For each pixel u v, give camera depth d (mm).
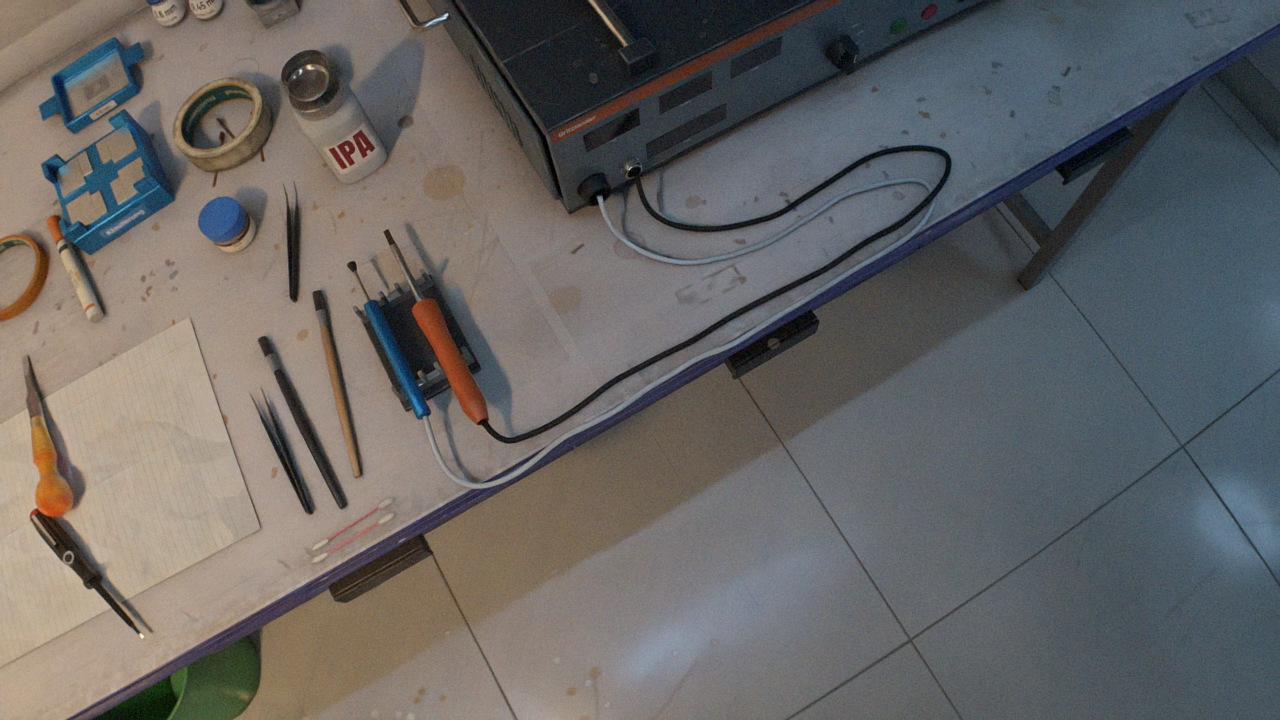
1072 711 1235
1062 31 752
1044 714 1238
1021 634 1282
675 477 1404
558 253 702
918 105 731
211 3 808
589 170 657
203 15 814
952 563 1328
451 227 717
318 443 659
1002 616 1293
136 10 842
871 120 728
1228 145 1555
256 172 752
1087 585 1298
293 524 638
